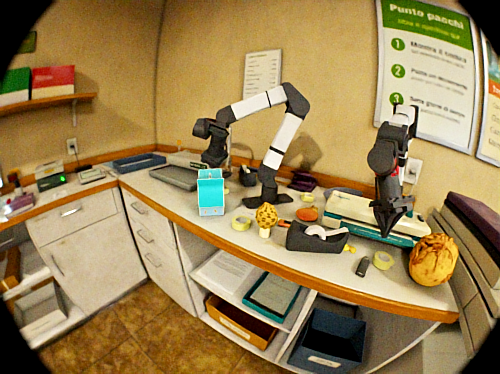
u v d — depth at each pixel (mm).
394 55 506
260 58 823
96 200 718
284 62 787
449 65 368
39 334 328
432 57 405
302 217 552
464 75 337
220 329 826
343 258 400
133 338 710
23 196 430
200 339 824
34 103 436
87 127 946
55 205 508
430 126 524
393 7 396
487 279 143
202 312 899
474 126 381
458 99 399
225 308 965
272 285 710
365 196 777
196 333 858
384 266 345
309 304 405
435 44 368
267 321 551
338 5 531
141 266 1046
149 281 1175
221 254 883
